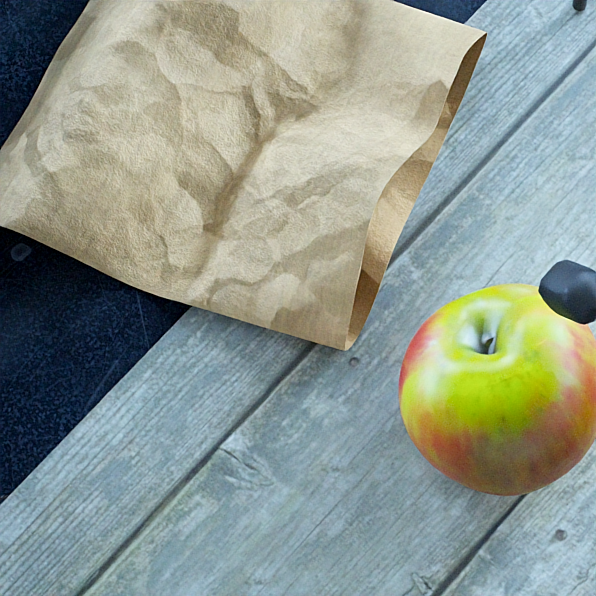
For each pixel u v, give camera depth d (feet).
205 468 1.727
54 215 1.724
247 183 1.787
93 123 1.738
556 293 1.293
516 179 1.815
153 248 1.794
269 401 1.747
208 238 1.794
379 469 1.723
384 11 1.856
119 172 1.749
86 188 1.733
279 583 1.690
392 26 1.838
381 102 1.806
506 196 1.810
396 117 1.790
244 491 1.719
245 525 1.708
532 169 1.819
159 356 1.764
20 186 1.739
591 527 1.700
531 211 1.804
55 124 1.753
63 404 1.754
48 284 1.795
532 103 1.842
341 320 1.711
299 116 1.826
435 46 1.799
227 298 1.747
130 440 1.737
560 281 1.295
